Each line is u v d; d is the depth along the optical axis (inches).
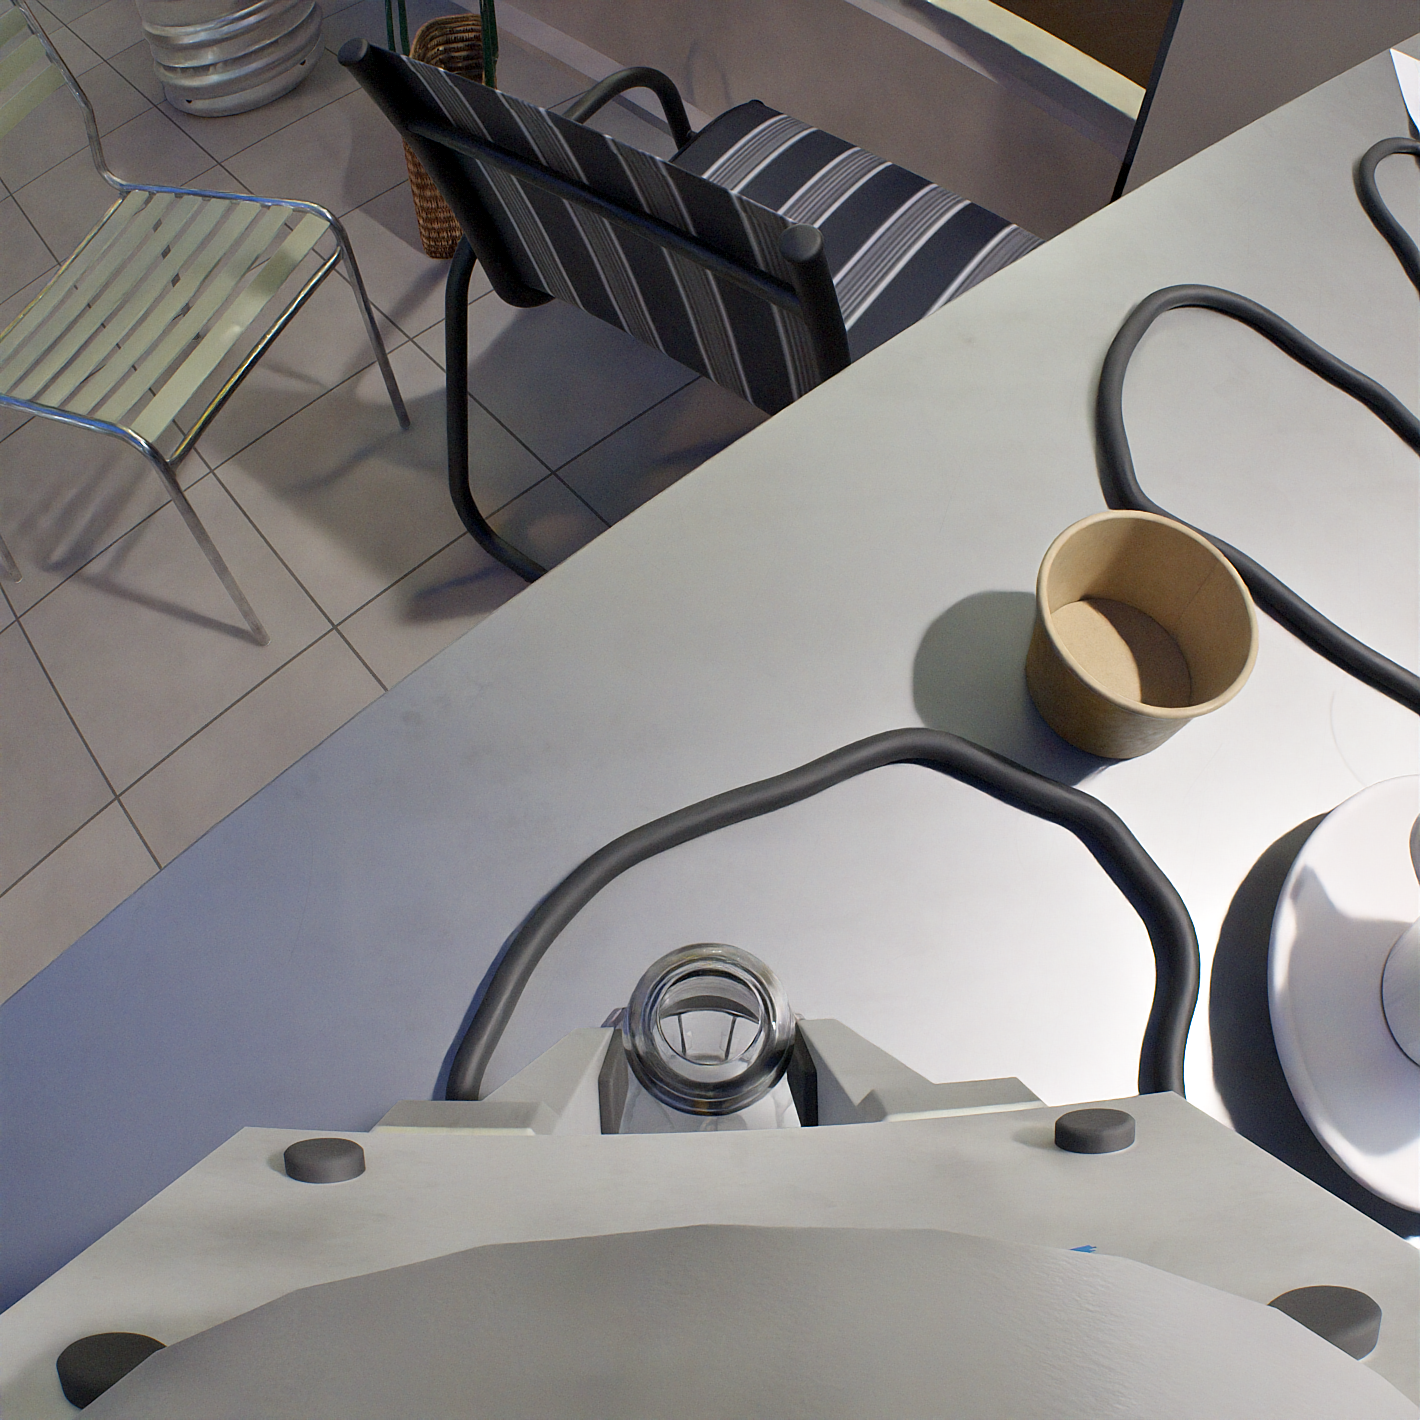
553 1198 2.91
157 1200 2.70
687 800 14.29
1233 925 13.76
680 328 47.57
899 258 55.21
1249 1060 13.00
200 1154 12.13
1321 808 14.48
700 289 42.42
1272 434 17.32
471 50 77.85
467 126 40.06
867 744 14.28
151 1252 2.35
